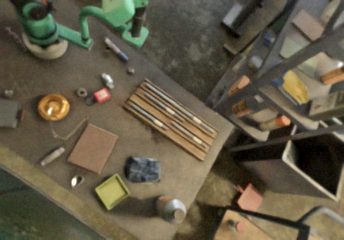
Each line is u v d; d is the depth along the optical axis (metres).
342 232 1.912
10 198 0.836
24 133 0.708
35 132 0.719
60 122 0.751
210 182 1.687
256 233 1.508
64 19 0.864
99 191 0.716
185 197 0.805
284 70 0.796
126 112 0.830
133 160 0.765
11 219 0.703
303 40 1.151
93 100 0.806
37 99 0.750
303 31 1.159
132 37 0.581
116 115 0.816
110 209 0.721
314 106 0.995
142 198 0.760
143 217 0.744
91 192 0.719
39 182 1.353
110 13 0.444
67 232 0.876
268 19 2.449
